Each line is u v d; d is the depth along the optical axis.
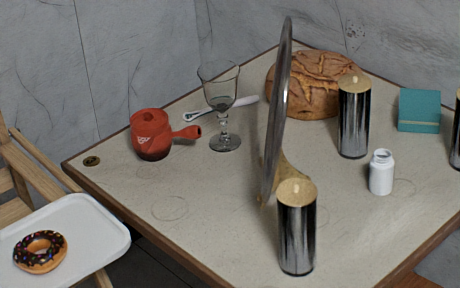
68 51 2.046
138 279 2.389
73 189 1.560
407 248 1.370
